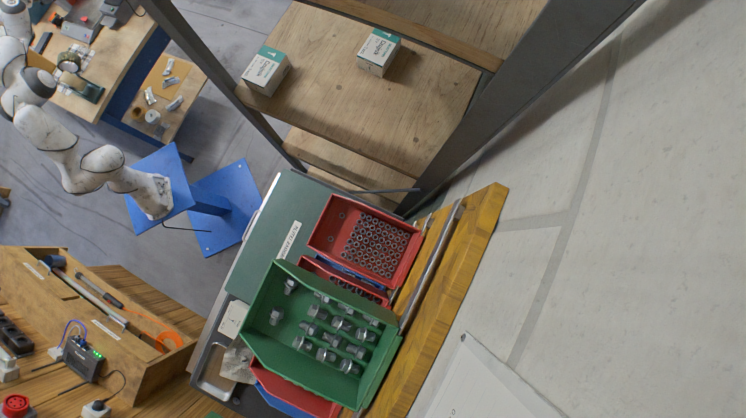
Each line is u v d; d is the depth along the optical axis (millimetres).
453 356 194
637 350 75
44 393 685
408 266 442
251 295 777
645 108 114
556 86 233
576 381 93
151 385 949
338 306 350
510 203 232
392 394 240
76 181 822
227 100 1992
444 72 599
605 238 112
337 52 606
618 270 98
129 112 1728
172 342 1204
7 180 1942
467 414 140
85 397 778
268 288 364
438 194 634
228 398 846
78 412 709
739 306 51
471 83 596
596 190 131
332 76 599
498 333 161
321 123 587
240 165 1912
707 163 74
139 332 1209
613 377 79
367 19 217
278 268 367
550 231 158
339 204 527
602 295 100
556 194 167
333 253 517
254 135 1959
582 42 144
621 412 70
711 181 71
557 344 112
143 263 1859
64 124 1992
